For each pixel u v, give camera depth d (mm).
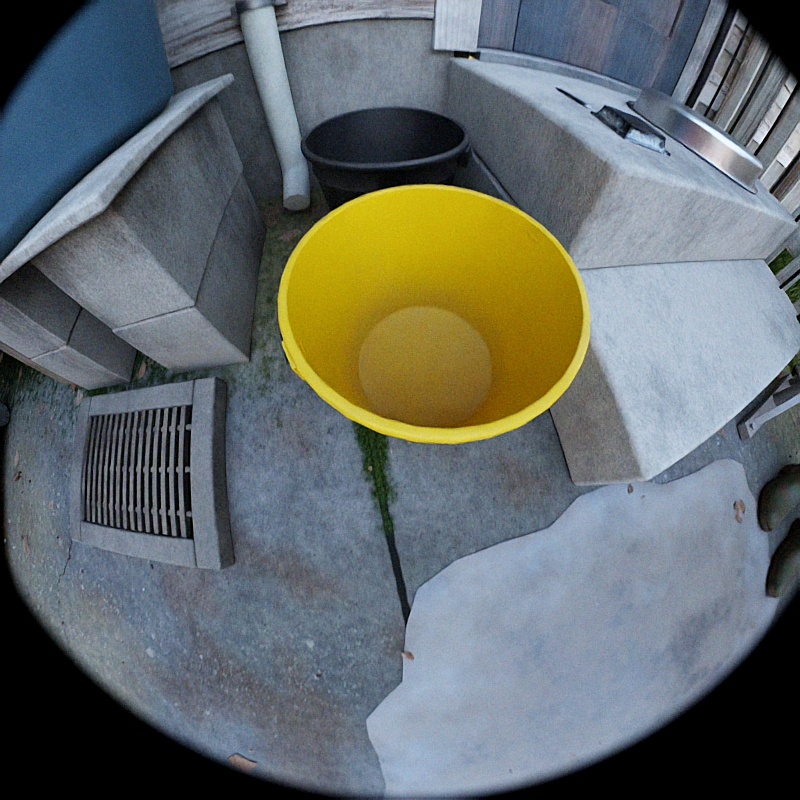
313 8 332
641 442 252
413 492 394
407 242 388
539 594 303
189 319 345
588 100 359
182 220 296
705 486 350
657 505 351
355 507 382
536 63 478
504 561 335
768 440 369
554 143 293
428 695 221
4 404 348
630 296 352
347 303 391
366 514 377
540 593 304
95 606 207
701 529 308
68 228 138
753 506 299
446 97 579
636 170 216
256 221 599
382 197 319
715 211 268
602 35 418
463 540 357
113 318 289
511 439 432
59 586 194
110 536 268
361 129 516
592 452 333
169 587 278
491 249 363
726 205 256
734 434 395
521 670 235
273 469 404
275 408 454
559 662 234
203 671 203
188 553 285
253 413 448
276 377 482
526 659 245
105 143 165
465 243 378
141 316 307
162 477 339
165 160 245
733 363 295
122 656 165
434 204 340
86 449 338
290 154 571
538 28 432
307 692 215
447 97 573
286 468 406
